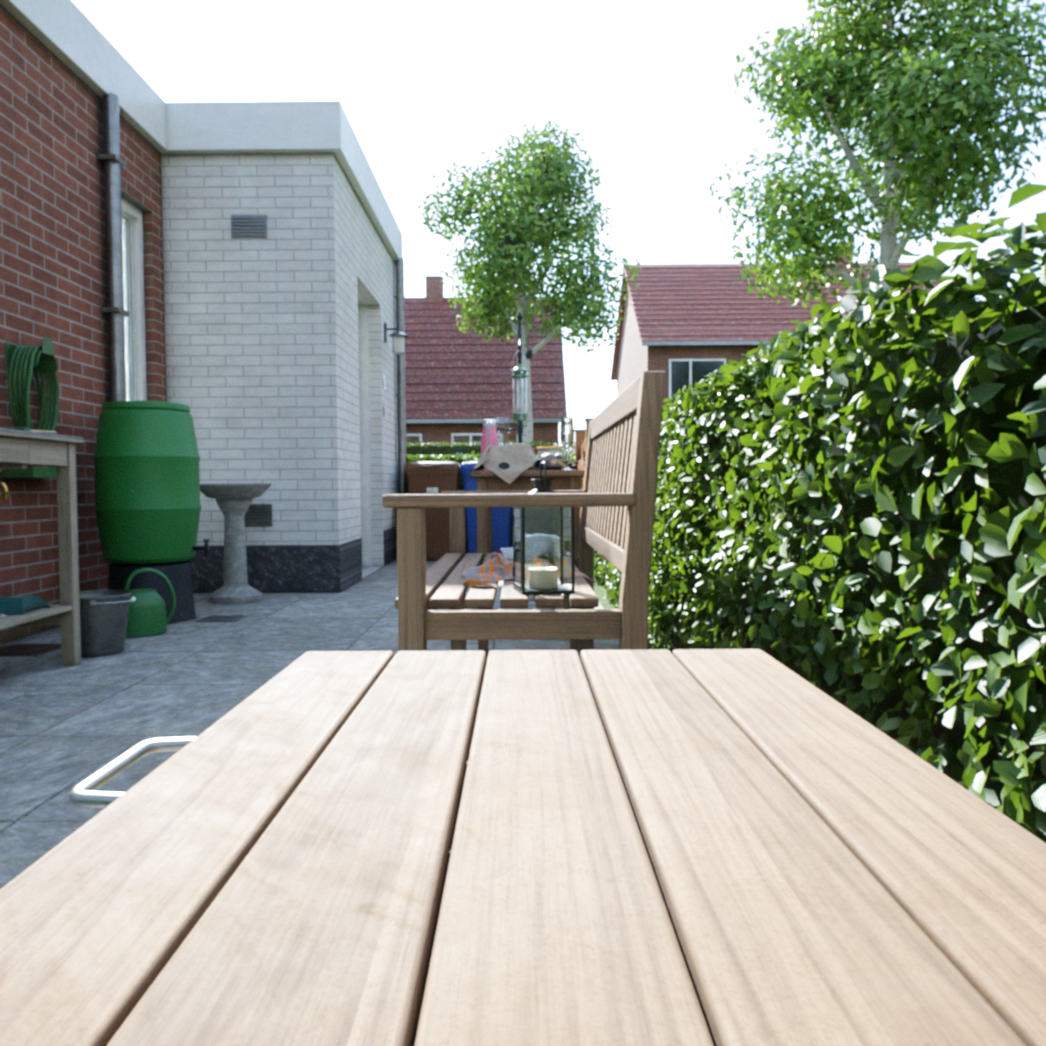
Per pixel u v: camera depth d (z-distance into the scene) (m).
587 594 1.928
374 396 7.214
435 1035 0.290
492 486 3.362
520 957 0.337
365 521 7.258
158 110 5.202
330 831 0.462
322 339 5.429
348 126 5.558
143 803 0.505
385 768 0.565
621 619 1.825
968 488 1.149
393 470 7.867
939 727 1.249
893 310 1.166
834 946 0.344
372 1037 0.289
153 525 4.181
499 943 0.348
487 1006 0.306
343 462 5.640
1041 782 0.891
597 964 0.332
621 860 0.424
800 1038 0.287
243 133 5.317
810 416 1.525
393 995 0.313
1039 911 0.371
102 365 4.613
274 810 0.499
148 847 0.443
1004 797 0.960
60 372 4.190
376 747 0.611
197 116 5.315
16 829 1.695
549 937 0.352
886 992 0.313
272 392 5.444
